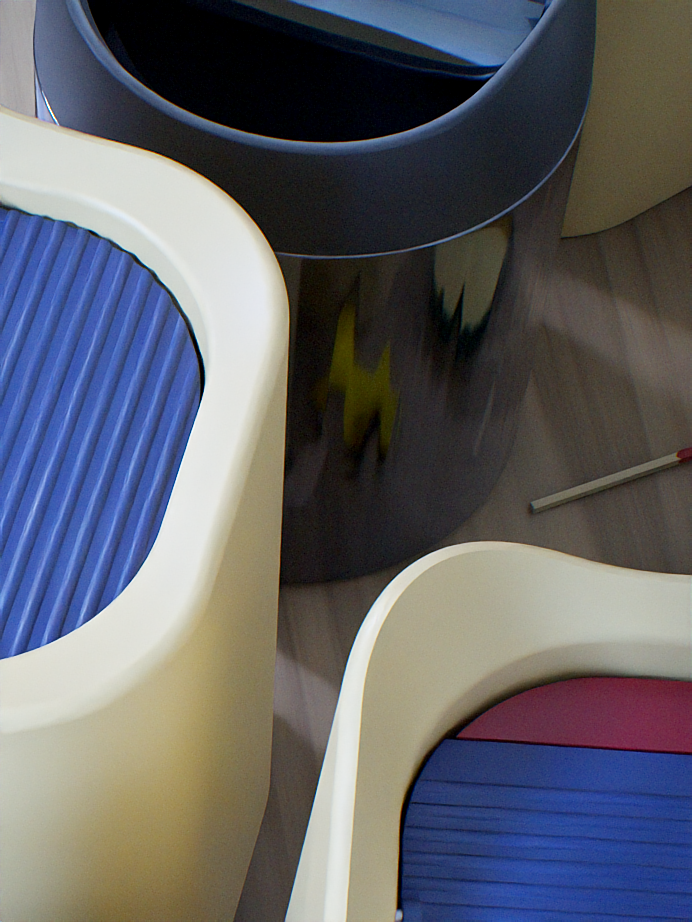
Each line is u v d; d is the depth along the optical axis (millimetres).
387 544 641
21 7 758
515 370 615
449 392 594
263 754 587
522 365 620
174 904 511
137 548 459
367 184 523
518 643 433
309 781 625
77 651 435
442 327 569
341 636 645
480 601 428
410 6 536
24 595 453
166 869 495
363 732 409
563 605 434
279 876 612
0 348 478
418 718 425
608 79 655
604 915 416
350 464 606
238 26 551
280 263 543
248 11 549
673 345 688
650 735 436
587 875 420
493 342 589
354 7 540
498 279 566
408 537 643
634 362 686
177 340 481
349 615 648
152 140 531
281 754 629
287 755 629
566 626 434
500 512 662
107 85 532
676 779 430
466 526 661
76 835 460
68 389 474
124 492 464
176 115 523
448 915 417
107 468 466
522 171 539
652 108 672
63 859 466
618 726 437
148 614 437
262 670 545
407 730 423
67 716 427
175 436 471
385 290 551
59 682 430
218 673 473
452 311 566
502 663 433
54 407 472
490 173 532
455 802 429
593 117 667
